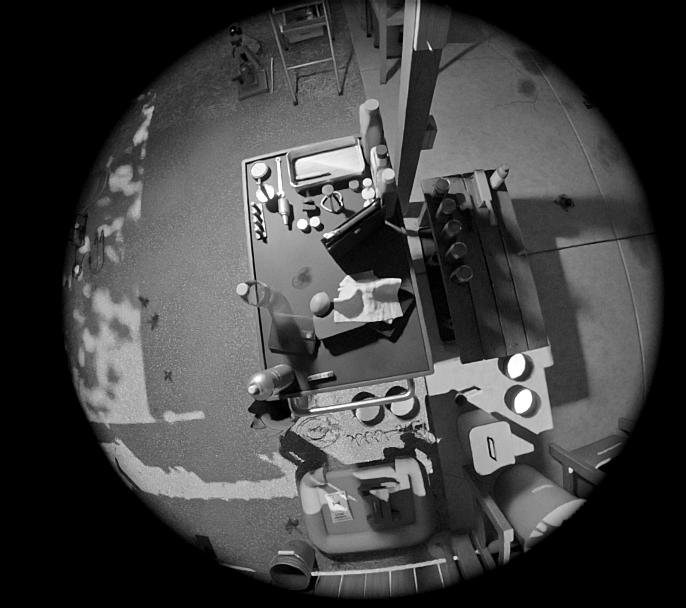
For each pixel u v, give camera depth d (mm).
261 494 1467
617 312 1479
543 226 1585
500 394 1466
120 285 1718
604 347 1457
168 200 1785
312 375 757
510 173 1647
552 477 1372
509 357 1464
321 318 750
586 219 1573
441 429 1461
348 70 1843
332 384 755
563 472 1256
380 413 1491
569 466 1194
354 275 789
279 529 1429
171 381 1599
